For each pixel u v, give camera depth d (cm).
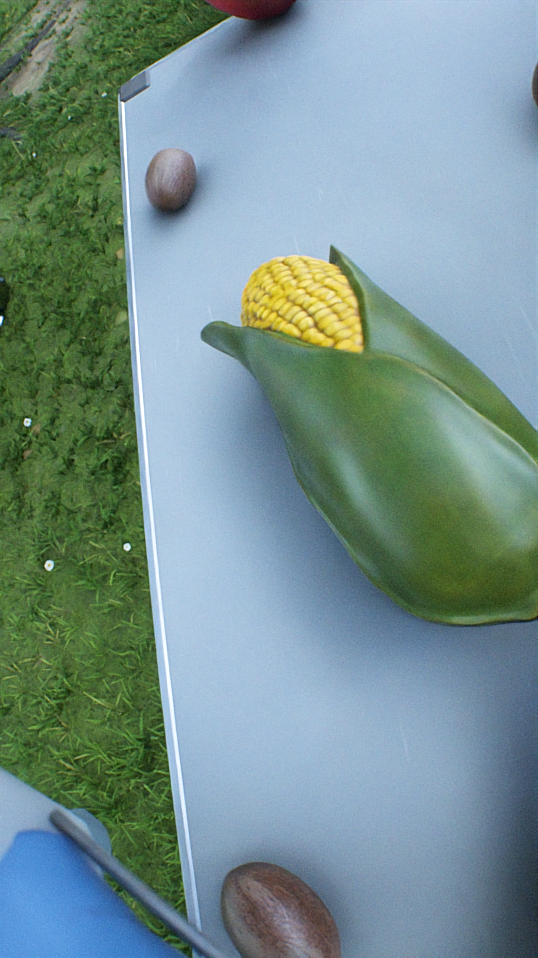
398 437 12.2
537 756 13.7
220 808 17.0
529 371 17.3
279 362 15.1
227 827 16.7
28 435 136.1
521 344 17.7
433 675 15.6
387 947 13.5
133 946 5.3
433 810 14.3
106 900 6.0
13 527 127.5
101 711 100.2
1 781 6.9
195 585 20.2
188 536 21.1
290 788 16.3
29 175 187.9
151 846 86.9
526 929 12.3
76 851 6.8
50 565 112.6
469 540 11.3
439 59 23.8
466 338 18.7
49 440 131.7
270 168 26.2
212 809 17.1
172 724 18.7
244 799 16.8
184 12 182.9
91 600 109.8
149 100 34.0
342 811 15.4
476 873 13.3
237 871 14.5
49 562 112.8
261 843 16.0
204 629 19.5
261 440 21.0
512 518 11.0
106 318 137.5
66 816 7.3
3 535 128.2
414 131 22.9
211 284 25.1
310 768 16.2
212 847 16.6
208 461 21.8
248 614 18.9
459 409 11.9
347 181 23.6
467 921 13.0
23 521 126.5
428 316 19.6
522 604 11.7
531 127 20.3
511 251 18.9
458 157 21.4
